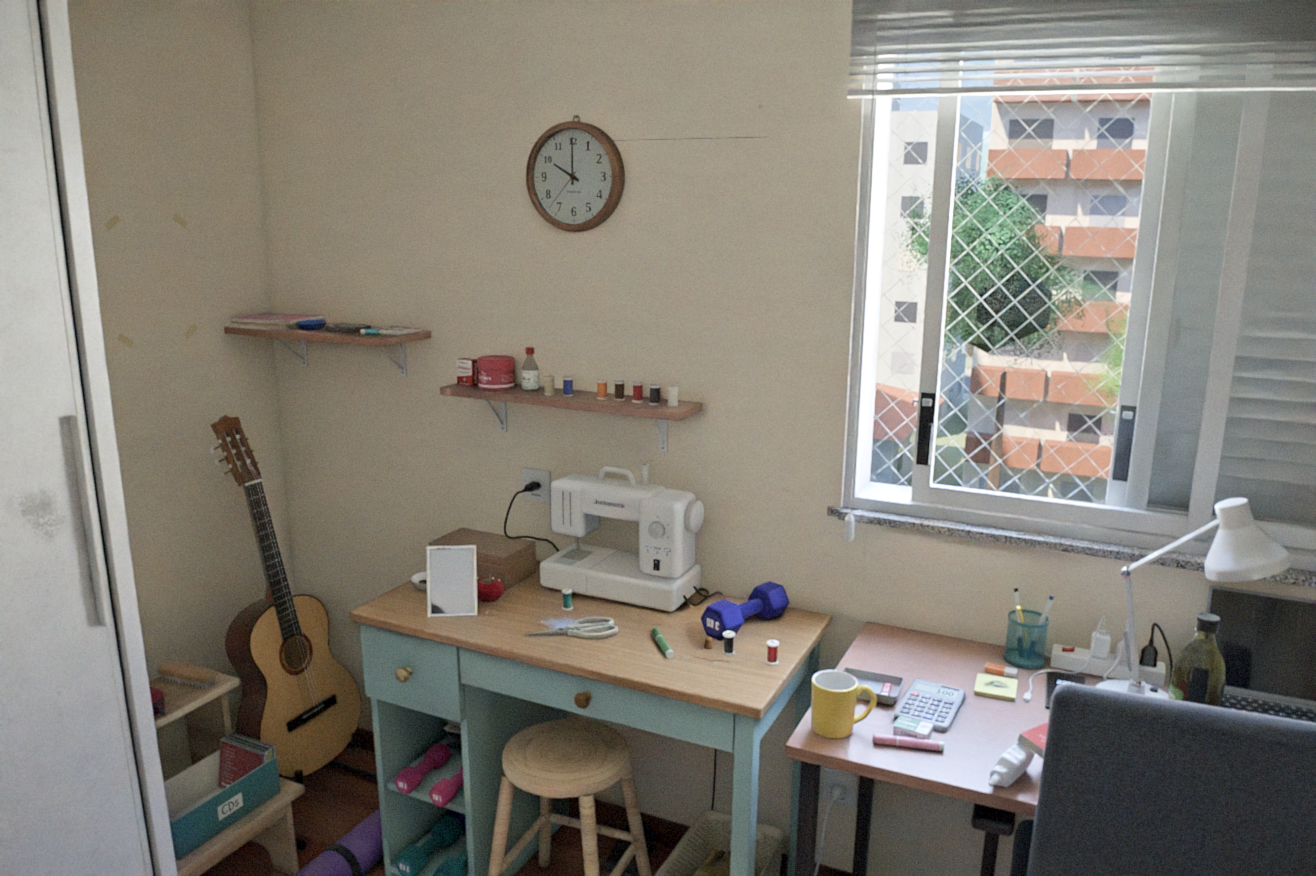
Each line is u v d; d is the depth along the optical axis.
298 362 2.810
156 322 2.475
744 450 2.269
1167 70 1.724
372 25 2.454
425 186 2.490
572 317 2.388
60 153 1.609
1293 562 1.838
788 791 2.417
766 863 2.398
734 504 2.310
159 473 2.534
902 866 2.326
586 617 2.217
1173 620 1.944
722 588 2.372
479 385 2.423
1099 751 1.339
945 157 1.962
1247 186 1.747
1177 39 1.695
